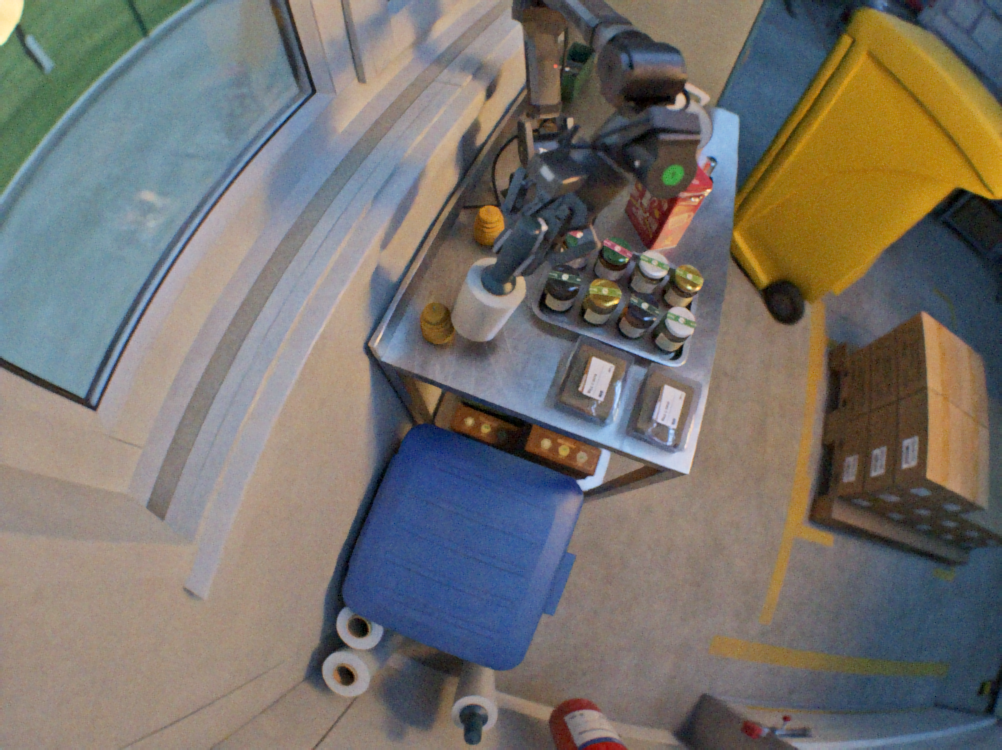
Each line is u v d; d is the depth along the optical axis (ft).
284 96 6.964
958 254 6.894
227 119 6.768
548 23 1.608
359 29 1.400
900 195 3.077
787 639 4.287
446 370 2.251
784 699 4.003
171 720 1.074
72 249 5.712
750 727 2.825
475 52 2.034
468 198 2.598
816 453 5.102
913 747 2.205
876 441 3.994
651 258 2.232
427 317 2.112
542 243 1.591
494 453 3.010
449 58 2.003
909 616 4.290
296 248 1.549
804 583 4.529
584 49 2.987
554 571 2.777
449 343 2.299
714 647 4.281
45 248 5.735
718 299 2.477
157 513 1.197
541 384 2.250
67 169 6.553
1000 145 1.671
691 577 4.564
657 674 4.178
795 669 4.141
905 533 4.281
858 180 3.489
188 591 1.180
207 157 6.394
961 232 6.704
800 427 5.212
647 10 2.831
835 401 5.365
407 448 2.986
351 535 2.975
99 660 0.720
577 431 2.180
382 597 2.632
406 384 2.640
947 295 6.354
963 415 3.237
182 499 1.223
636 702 4.061
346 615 2.825
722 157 2.923
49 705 0.481
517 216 1.604
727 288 5.836
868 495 3.993
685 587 4.525
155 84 7.528
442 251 2.481
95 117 7.254
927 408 3.253
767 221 5.096
